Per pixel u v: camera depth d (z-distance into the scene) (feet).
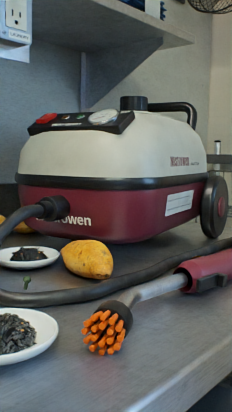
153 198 2.005
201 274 1.550
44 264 1.870
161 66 4.422
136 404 0.885
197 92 5.034
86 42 3.203
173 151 2.192
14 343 1.071
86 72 3.544
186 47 4.761
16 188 3.050
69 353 1.108
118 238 2.007
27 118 3.168
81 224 2.012
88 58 3.515
